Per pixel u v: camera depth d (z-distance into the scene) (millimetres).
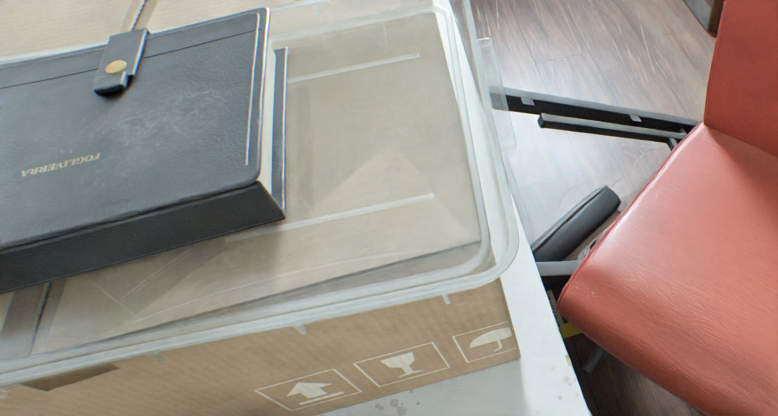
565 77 1800
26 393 295
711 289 830
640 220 911
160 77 341
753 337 783
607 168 1585
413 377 473
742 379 764
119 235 287
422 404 491
